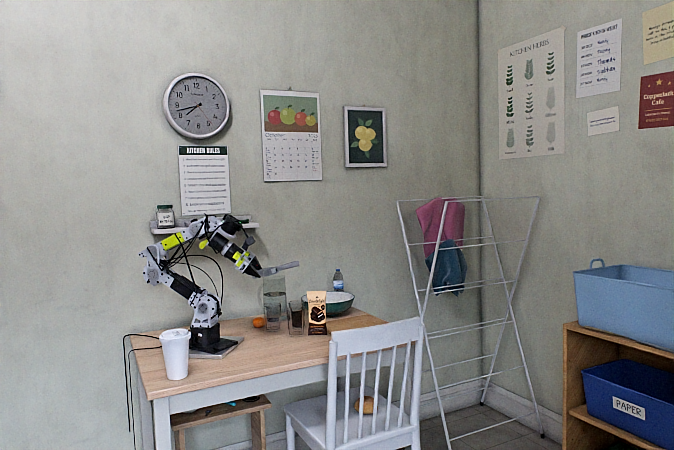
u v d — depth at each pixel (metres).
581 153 2.273
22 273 1.886
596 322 1.879
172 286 1.790
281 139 2.311
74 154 1.941
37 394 1.931
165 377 1.554
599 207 2.210
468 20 2.769
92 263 1.991
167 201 2.106
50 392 1.951
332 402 1.596
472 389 2.914
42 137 1.890
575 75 2.274
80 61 1.932
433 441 2.529
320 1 2.366
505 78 2.648
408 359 1.706
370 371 2.611
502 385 2.819
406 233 2.664
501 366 2.816
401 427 1.761
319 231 2.433
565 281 2.396
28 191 1.880
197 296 1.776
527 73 2.516
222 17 2.165
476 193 2.866
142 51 2.030
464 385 2.897
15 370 1.894
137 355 1.775
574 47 2.269
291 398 2.416
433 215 2.631
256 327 2.071
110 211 2.010
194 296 1.773
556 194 2.409
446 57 2.716
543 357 2.545
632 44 2.031
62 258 1.943
